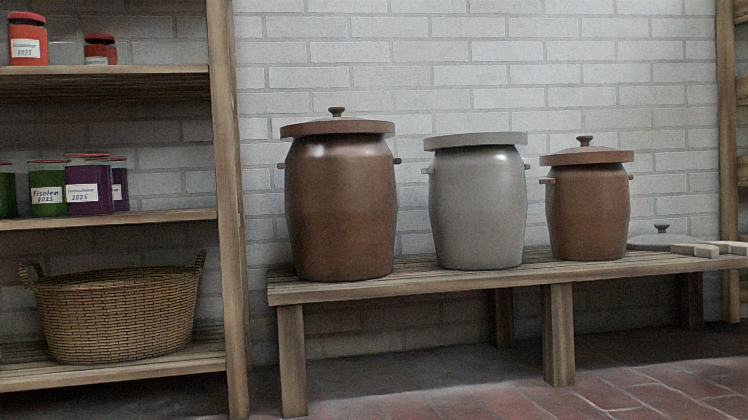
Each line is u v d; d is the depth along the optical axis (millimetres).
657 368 1618
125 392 1625
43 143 1685
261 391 1582
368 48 1844
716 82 2067
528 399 1435
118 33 1711
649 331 2000
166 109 1742
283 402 1381
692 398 1392
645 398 1406
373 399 1483
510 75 1930
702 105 2060
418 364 1751
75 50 1692
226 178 1370
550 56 1953
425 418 1348
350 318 1862
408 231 1886
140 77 1372
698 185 2068
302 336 1384
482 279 1448
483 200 1532
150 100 1707
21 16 1336
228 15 1715
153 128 1737
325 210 1451
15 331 1689
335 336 1855
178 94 1635
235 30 1770
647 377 1550
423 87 1879
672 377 1541
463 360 1770
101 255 1723
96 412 1481
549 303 1503
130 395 1596
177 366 1370
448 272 1566
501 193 1538
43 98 1591
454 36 1892
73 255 1710
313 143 1476
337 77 1829
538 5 1939
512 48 1928
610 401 1398
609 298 2021
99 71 1313
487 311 1943
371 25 1843
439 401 1449
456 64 1896
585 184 1620
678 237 1815
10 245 1679
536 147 1955
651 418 1290
